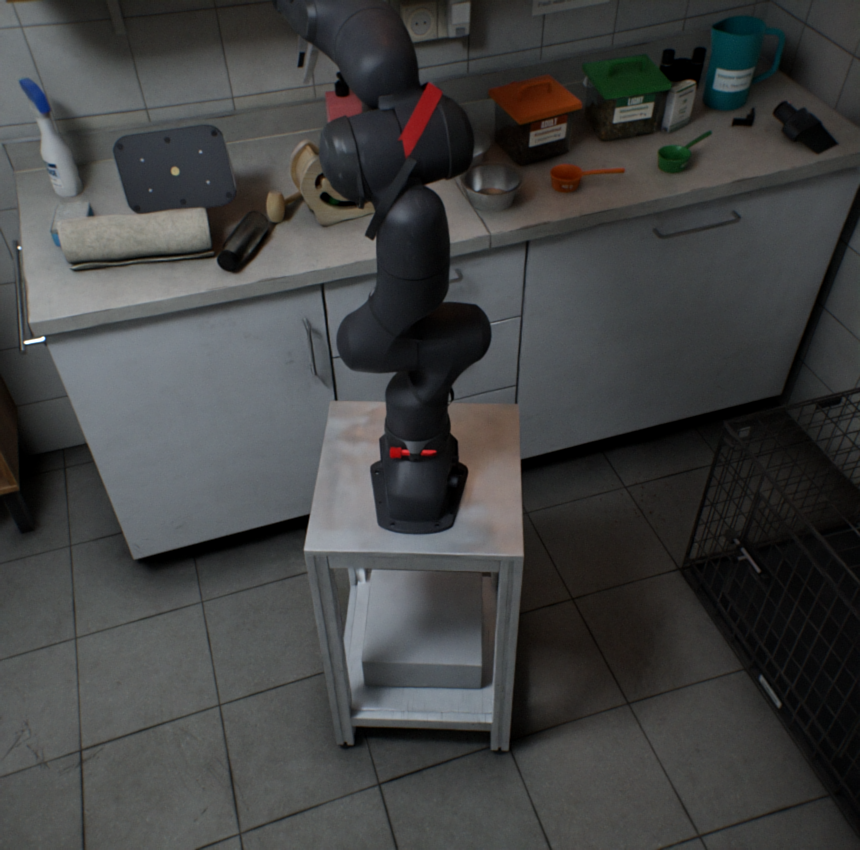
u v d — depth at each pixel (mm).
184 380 2106
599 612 2435
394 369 1538
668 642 2373
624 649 2359
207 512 2417
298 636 2398
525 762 2161
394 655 2070
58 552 2606
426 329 1508
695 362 2623
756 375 2747
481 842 2043
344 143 1283
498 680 1949
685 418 2901
